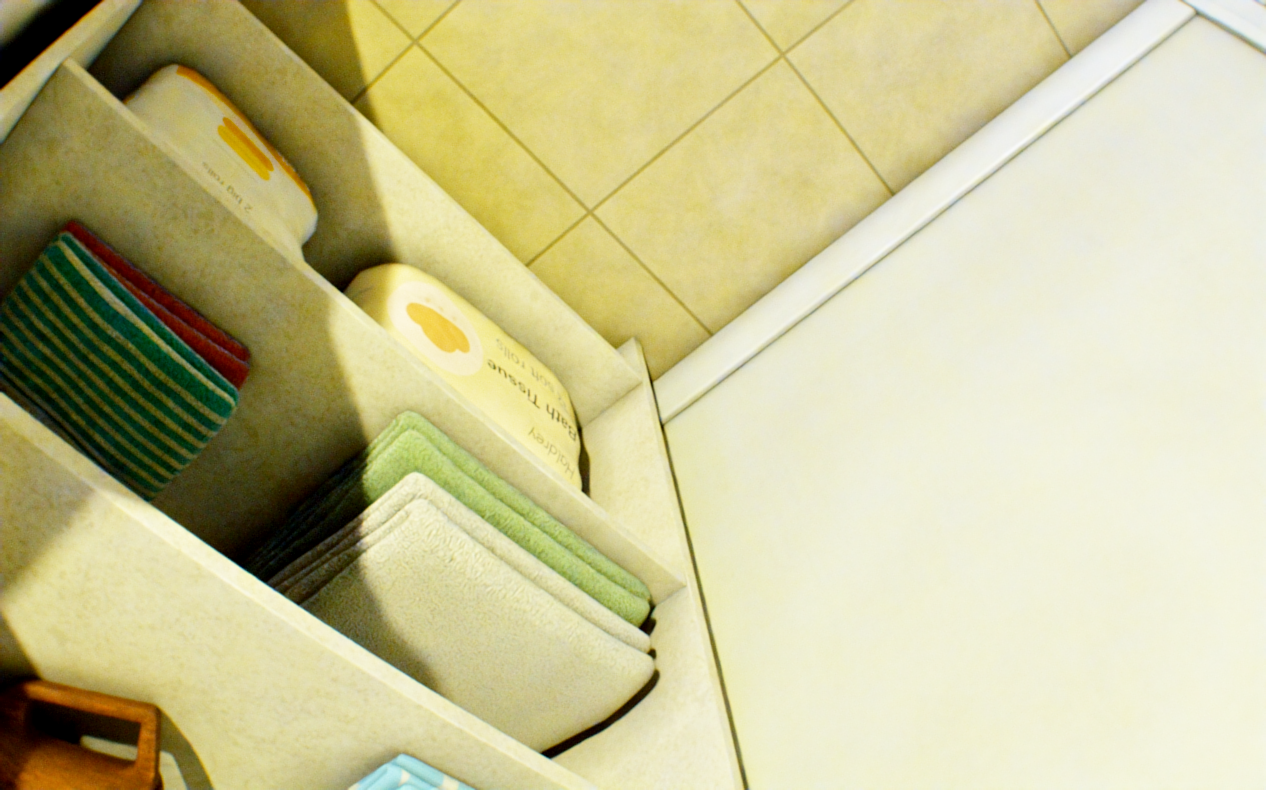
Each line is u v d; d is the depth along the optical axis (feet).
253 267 2.674
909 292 4.100
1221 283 3.045
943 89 4.225
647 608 3.362
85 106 2.348
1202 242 3.192
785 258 4.605
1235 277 3.015
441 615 2.805
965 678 2.905
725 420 4.414
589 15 3.893
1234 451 2.691
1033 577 2.950
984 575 3.079
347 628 2.784
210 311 2.728
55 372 2.479
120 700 1.918
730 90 4.136
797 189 4.422
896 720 2.979
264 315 2.759
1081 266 3.533
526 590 2.862
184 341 2.634
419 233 3.947
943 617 3.091
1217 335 2.951
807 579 3.572
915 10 4.013
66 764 1.810
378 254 3.973
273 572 3.018
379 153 3.744
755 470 4.097
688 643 3.347
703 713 3.118
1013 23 4.078
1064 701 2.635
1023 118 4.176
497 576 2.796
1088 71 4.055
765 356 4.491
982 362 3.608
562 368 4.369
